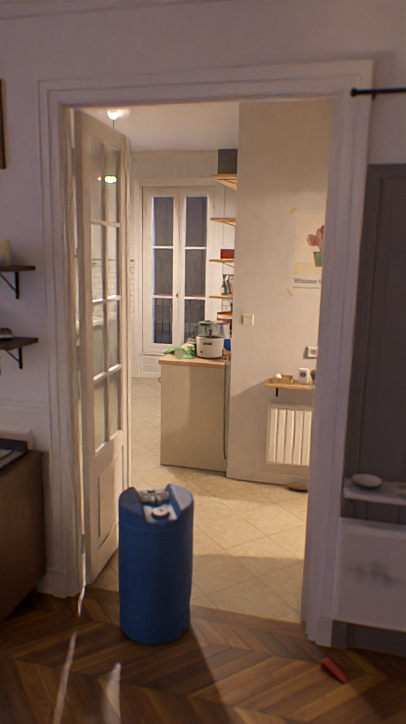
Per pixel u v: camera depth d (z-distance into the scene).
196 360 4.493
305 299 4.025
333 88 2.138
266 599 2.913
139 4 2.242
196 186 7.081
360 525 2.353
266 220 3.984
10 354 2.615
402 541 2.303
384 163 2.151
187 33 2.233
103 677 2.366
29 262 2.597
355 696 2.295
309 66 2.131
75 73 2.374
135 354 7.673
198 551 3.357
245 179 3.964
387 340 2.273
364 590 2.385
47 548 2.888
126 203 3.128
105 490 3.122
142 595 2.499
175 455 4.632
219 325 5.101
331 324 2.312
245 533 3.579
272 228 3.984
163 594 2.499
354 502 2.427
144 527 2.430
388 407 2.325
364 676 2.402
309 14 2.114
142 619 2.531
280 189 3.919
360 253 2.236
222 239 7.077
